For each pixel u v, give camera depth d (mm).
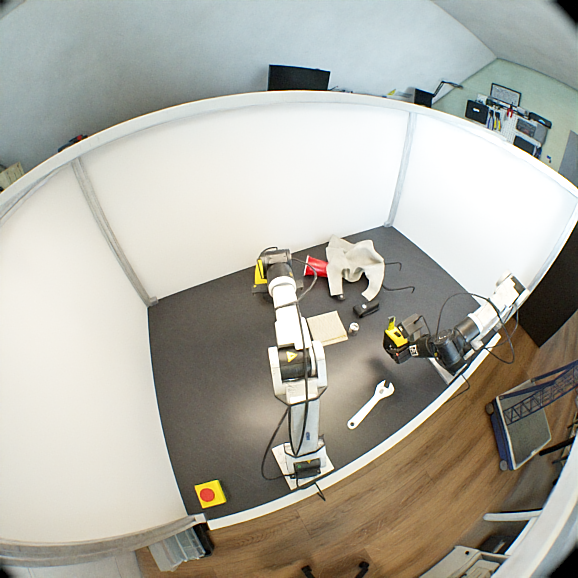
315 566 672
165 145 605
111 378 461
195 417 646
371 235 1267
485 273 815
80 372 345
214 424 632
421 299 931
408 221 1198
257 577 622
